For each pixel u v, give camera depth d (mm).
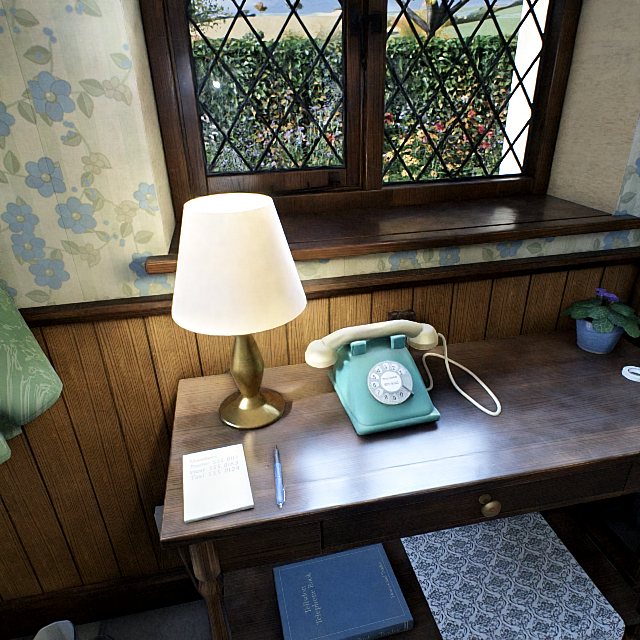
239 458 791
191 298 723
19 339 842
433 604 1135
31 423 1031
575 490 846
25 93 772
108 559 1245
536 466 763
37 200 843
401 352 902
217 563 747
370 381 863
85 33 754
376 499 713
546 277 1131
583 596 1143
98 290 934
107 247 902
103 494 1151
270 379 1014
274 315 733
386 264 1033
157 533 1240
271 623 1107
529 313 1168
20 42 743
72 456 1087
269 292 724
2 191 827
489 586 1171
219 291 704
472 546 1273
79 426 1057
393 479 747
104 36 760
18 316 844
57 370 990
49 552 1196
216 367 1061
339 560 1209
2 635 1266
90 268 913
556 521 1338
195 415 909
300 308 780
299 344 1077
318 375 1022
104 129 816
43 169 824
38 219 857
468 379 992
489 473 752
